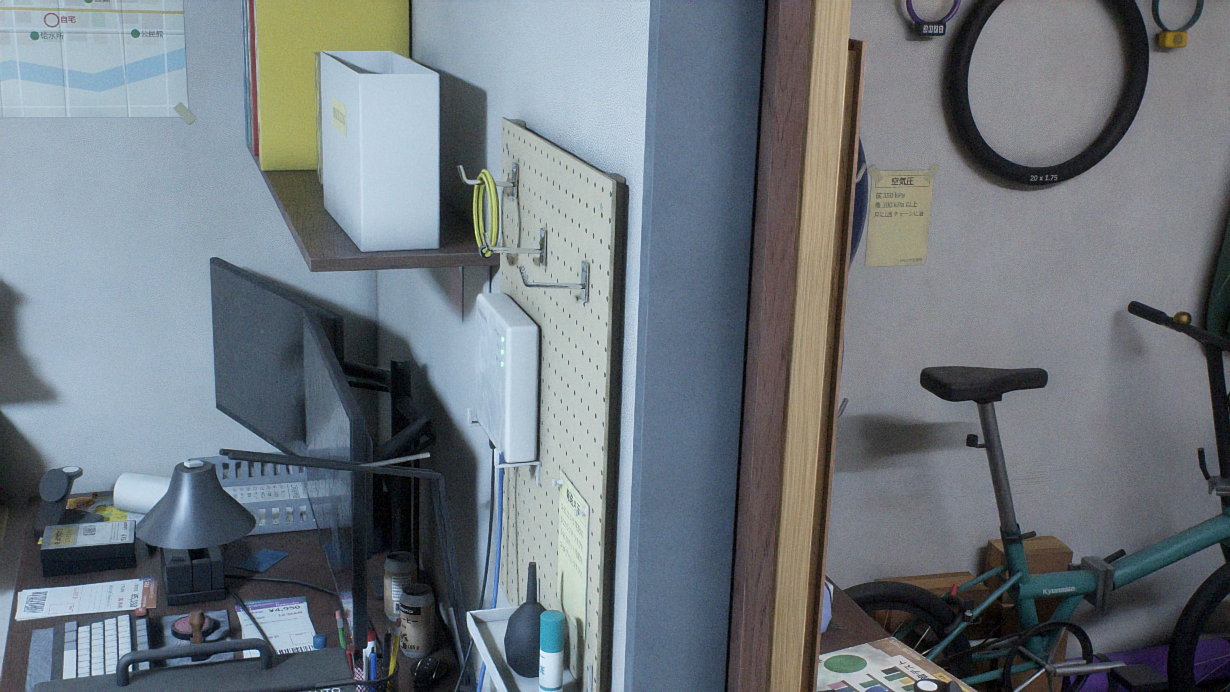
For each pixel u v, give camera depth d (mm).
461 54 2075
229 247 2847
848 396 3352
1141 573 3272
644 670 1442
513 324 1647
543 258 1616
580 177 1478
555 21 1609
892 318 3332
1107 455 3617
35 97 2671
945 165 3267
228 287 2693
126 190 2762
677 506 1404
